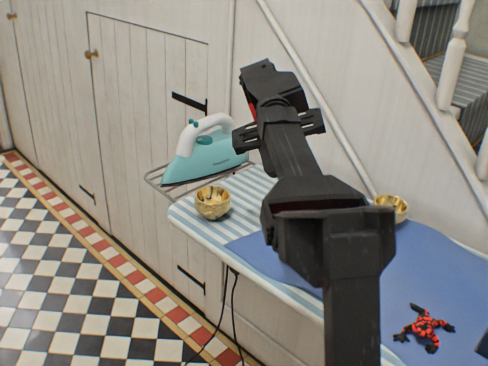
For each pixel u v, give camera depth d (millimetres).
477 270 741
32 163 2705
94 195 2107
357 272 316
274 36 1006
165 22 1268
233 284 1493
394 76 833
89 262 1950
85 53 1597
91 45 1640
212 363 1528
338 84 930
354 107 922
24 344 1521
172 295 1814
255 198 912
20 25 2117
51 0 1768
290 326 1348
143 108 1520
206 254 1548
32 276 1839
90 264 1939
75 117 1974
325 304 326
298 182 410
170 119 1425
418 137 841
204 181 1409
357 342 315
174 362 1520
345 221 340
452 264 754
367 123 913
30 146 2618
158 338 1610
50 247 2017
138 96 1518
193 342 1606
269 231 376
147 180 981
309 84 972
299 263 329
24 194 2395
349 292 315
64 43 1806
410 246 796
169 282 1853
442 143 809
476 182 776
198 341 1612
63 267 1906
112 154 1818
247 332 1541
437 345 582
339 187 411
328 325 321
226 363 1533
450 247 797
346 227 340
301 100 533
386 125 883
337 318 313
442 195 845
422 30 1211
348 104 930
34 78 2200
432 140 822
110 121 1731
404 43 823
